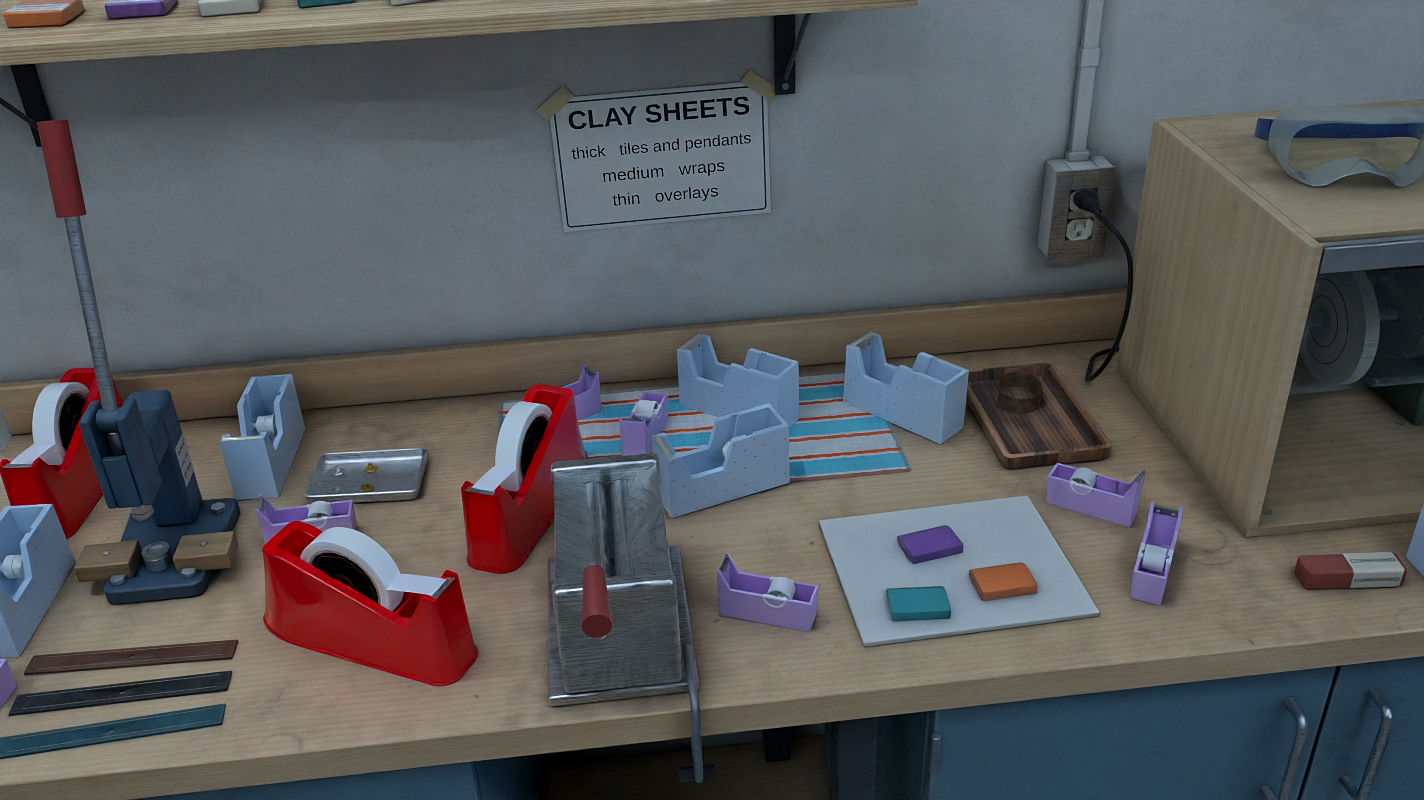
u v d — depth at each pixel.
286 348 1.623
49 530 1.338
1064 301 1.694
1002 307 1.688
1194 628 1.244
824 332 1.676
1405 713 1.339
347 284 1.588
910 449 1.525
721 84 1.509
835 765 1.292
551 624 1.261
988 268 1.680
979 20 1.507
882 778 1.557
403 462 1.531
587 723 1.169
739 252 1.627
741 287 1.653
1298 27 1.557
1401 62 1.596
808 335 1.676
